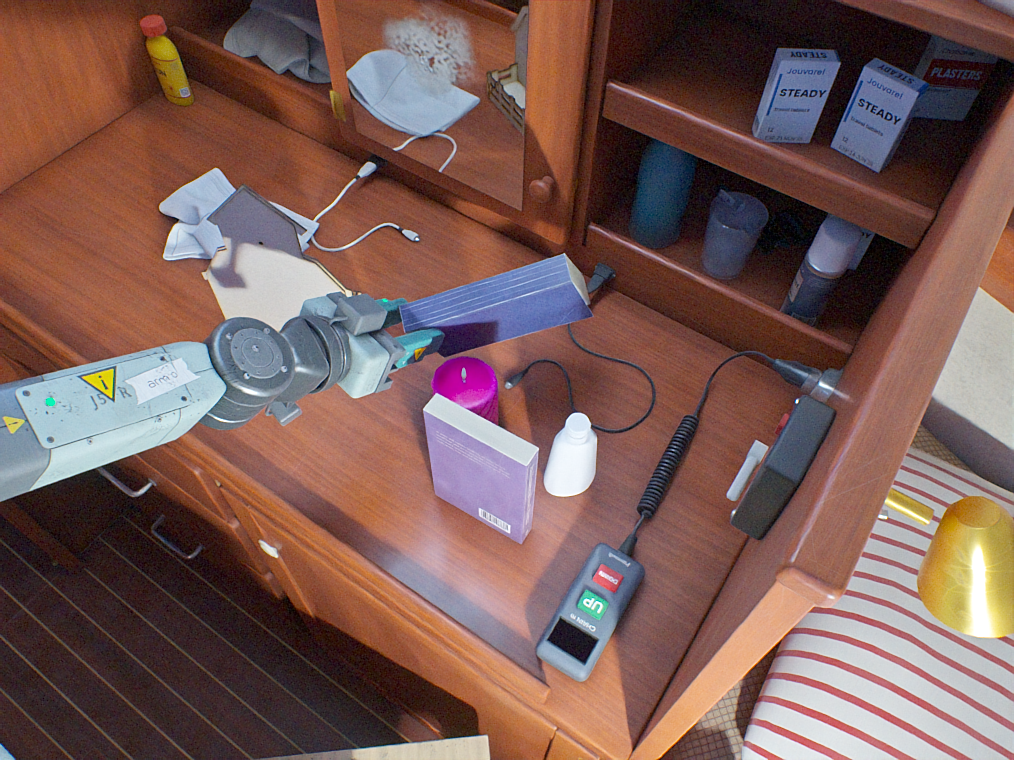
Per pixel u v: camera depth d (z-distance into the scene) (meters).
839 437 0.438
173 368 0.559
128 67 1.205
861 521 0.335
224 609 1.587
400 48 0.924
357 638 1.121
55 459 0.480
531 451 0.696
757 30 0.935
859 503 0.340
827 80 0.752
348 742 1.448
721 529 0.845
